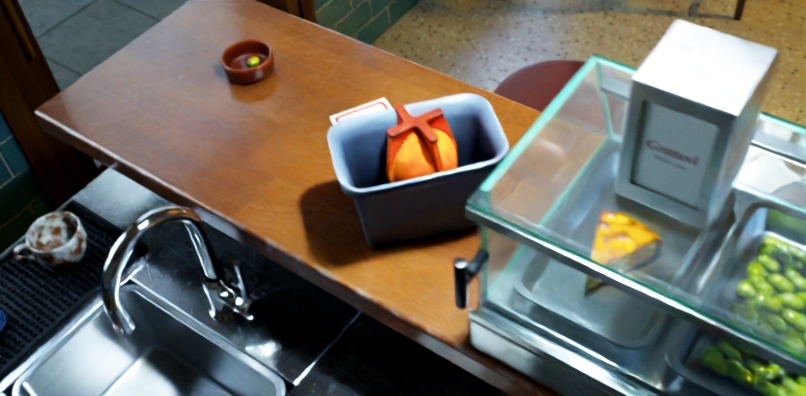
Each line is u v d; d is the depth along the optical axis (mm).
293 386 1188
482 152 1096
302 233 1135
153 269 1343
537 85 1801
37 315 1293
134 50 1449
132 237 1038
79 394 1326
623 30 3147
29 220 2174
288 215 1159
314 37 1438
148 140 1286
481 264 865
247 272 1326
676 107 699
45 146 2111
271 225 1149
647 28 3145
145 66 1415
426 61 3103
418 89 1324
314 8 2797
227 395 1357
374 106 1300
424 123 1016
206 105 1334
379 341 1220
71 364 1285
